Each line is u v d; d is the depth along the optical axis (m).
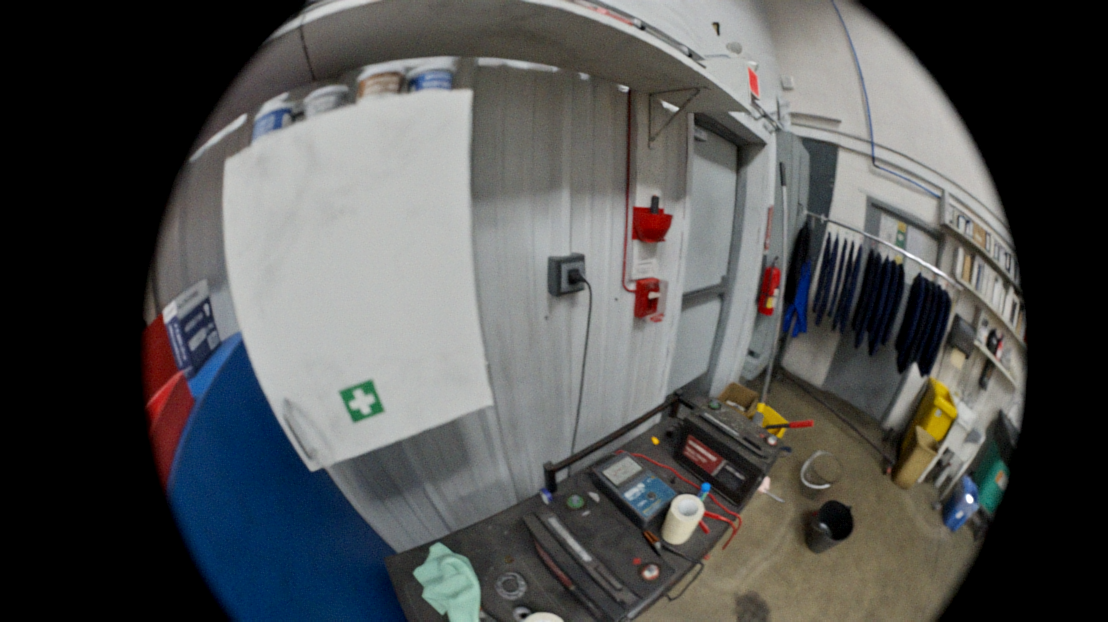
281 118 0.136
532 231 0.811
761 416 1.386
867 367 2.077
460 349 0.490
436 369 0.474
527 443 1.157
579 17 0.295
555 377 1.101
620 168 0.892
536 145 0.694
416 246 0.373
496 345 0.899
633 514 0.794
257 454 0.264
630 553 0.539
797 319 2.198
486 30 0.308
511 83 0.550
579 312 1.052
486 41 0.358
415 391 0.461
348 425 0.391
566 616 0.546
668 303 1.350
